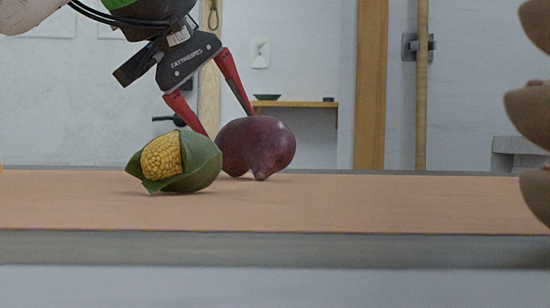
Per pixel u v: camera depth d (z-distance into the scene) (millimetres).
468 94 3413
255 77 5750
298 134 5771
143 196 1430
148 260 750
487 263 763
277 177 2076
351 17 3414
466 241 916
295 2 5741
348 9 3440
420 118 3356
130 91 5731
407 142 3411
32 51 5702
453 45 3404
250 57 5740
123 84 1988
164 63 1923
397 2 3392
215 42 1948
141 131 5742
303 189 1662
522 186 866
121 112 5734
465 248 860
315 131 5774
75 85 5719
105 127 5734
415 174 2380
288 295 726
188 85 5707
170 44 1914
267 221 1065
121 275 722
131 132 5740
